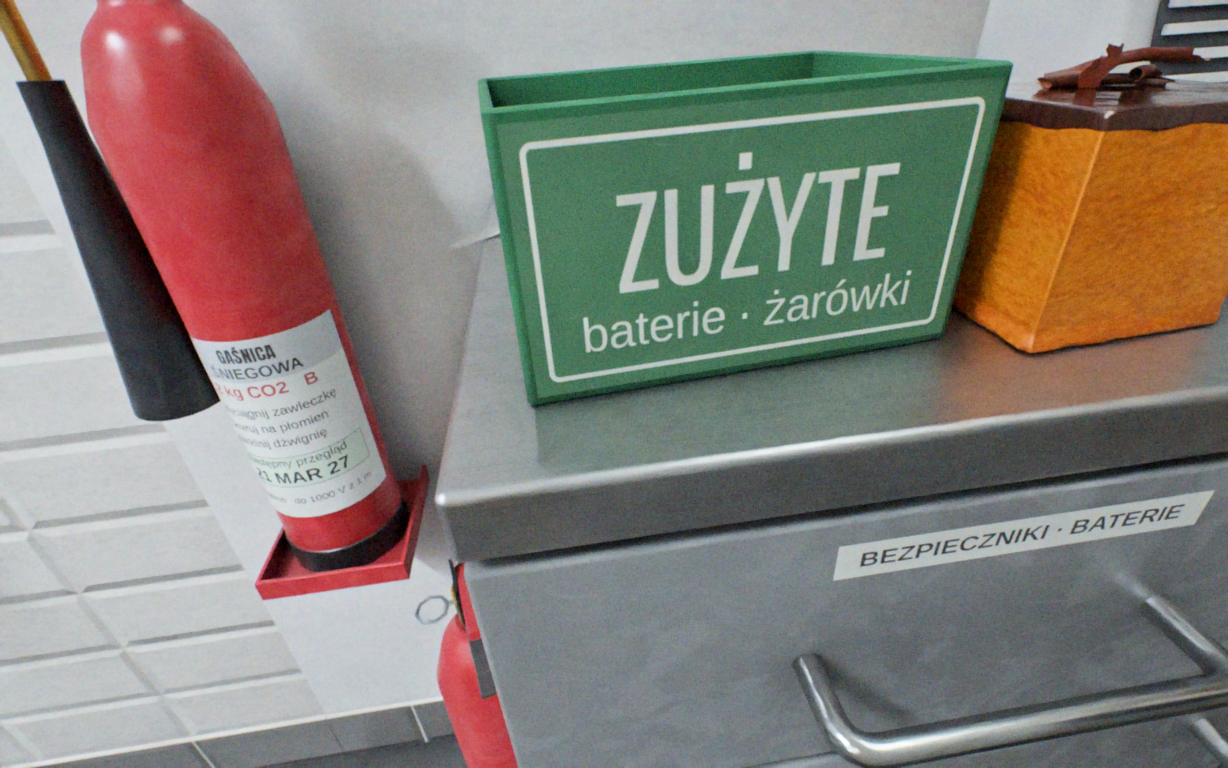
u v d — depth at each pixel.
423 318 0.557
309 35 0.434
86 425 0.567
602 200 0.182
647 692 0.244
